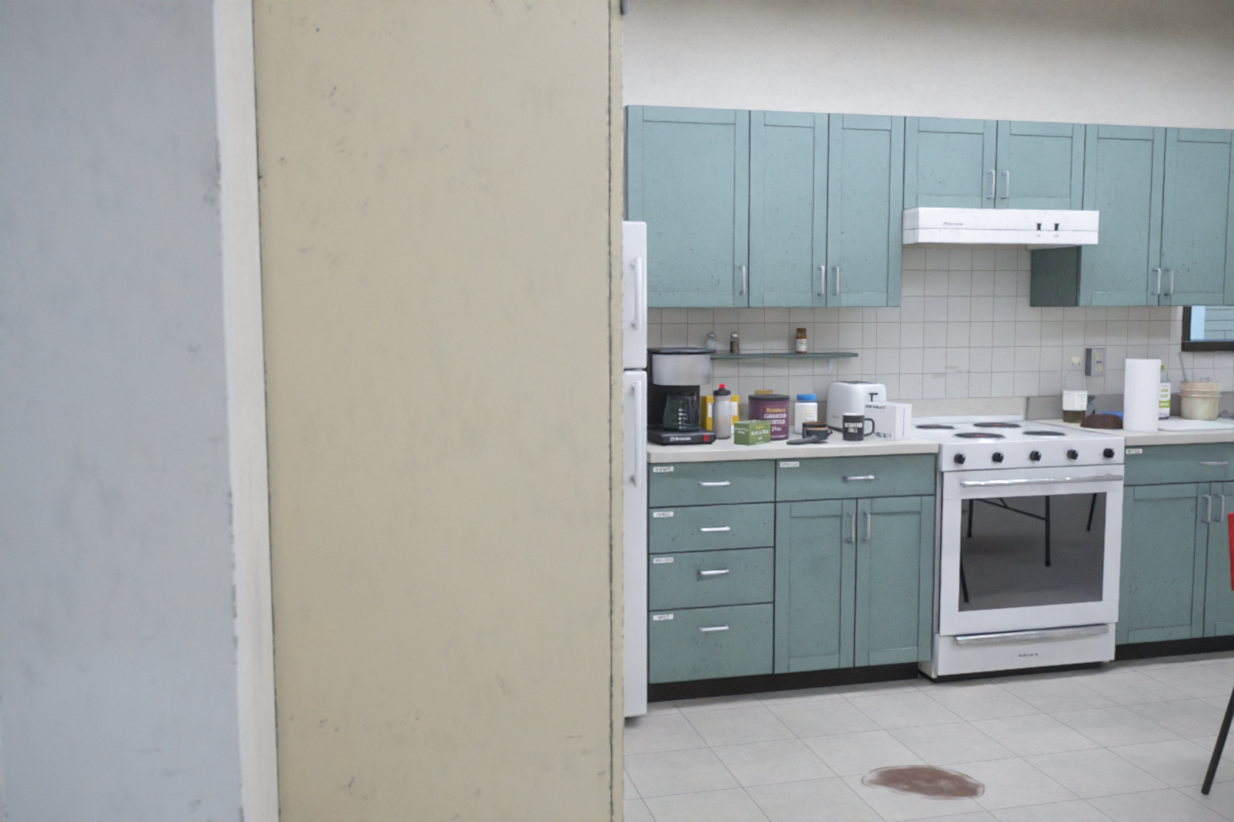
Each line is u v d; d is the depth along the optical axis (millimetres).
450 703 1323
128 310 787
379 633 1295
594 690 1364
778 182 4060
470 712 1329
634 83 4232
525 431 1314
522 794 1354
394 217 1256
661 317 4339
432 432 1288
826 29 4393
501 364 1300
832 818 3026
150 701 815
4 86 756
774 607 3897
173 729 821
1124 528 4200
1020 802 3121
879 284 4191
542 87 1282
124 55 772
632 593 3628
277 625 1267
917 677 4160
